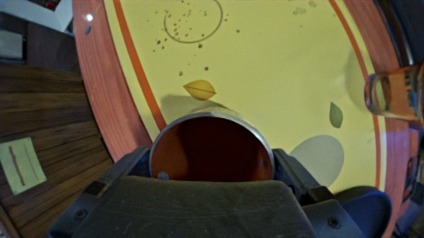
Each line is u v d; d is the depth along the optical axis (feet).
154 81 0.510
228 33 0.454
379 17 0.327
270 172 0.245
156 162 0.287
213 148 0.510
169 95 0.509
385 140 0.403
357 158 0.440
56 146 2.081
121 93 0.536
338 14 0.374
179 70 0.493
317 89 0.437
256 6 0.424
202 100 0.497
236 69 0.468
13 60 3.242
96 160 2.985
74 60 3.393
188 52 0.480
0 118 0.997
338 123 0.440
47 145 1.851
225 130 0.496
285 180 0.201
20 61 3.667
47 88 2.136
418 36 0.239
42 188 1.434
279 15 0.418
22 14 1.181
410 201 2.369
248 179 0.366
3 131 1.020
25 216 0.919
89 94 0.563
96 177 2.762
